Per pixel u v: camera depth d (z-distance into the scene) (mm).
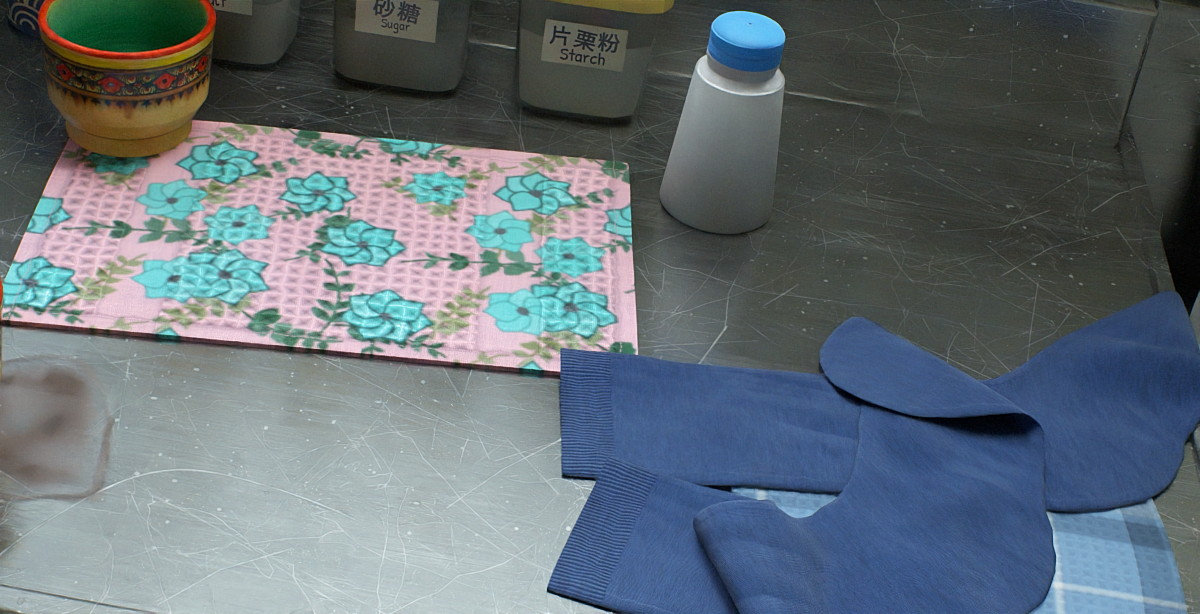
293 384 844
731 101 950
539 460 823
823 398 880
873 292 964
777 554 770
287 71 1072
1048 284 991
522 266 938
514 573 764
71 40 989
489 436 832
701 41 1113
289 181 974
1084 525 832
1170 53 1104
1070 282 996
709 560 780
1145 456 874
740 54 939
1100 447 875
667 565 776
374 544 767
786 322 932
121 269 893
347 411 834
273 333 868
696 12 1103
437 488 800
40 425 798
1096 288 994
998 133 1120
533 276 932
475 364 869
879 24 1095
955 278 984
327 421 826
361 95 1060
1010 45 1093
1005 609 778
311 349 863
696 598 761
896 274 980
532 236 961
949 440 860
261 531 765
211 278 897
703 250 975
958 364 922
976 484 833
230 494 780
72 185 946
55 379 824
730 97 949
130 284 885
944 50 1100
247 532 763
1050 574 800
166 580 735
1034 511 829
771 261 975
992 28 1088
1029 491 838
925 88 1116
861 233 1008
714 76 954
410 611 739
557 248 955
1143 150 1144
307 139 1010
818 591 768
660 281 947
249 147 996
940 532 809
